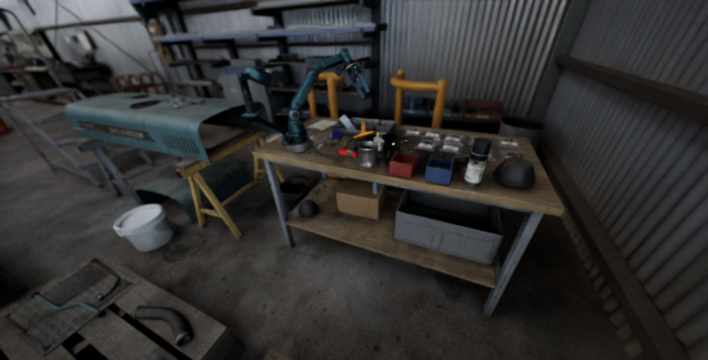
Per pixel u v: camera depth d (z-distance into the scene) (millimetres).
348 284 1541
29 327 1098
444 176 979
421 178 1049
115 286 1254
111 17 5073
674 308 981
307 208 1664
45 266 1764
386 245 1454
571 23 2333
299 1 2812
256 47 4019
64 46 6356
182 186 2121
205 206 2195
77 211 2339
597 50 1938
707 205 934
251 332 1312
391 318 1347
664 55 1271
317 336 1281
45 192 2670
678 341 949
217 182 2289
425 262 1336
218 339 1034
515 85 2849
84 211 2334
